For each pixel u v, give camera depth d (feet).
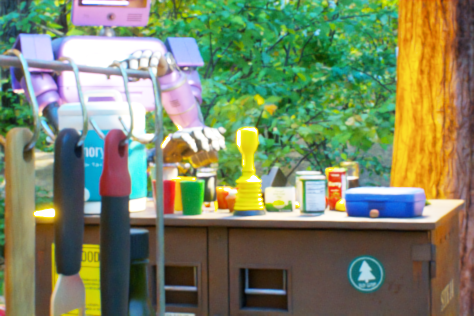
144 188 10.424
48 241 10.230
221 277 9.661
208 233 9.687
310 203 9.651
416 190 9.416
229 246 9.624
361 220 9.138
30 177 1.679
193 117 13.802
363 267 9.224
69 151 1.815
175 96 13.538
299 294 9.425
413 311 9.097
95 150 10.048
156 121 2.242
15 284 1.650
